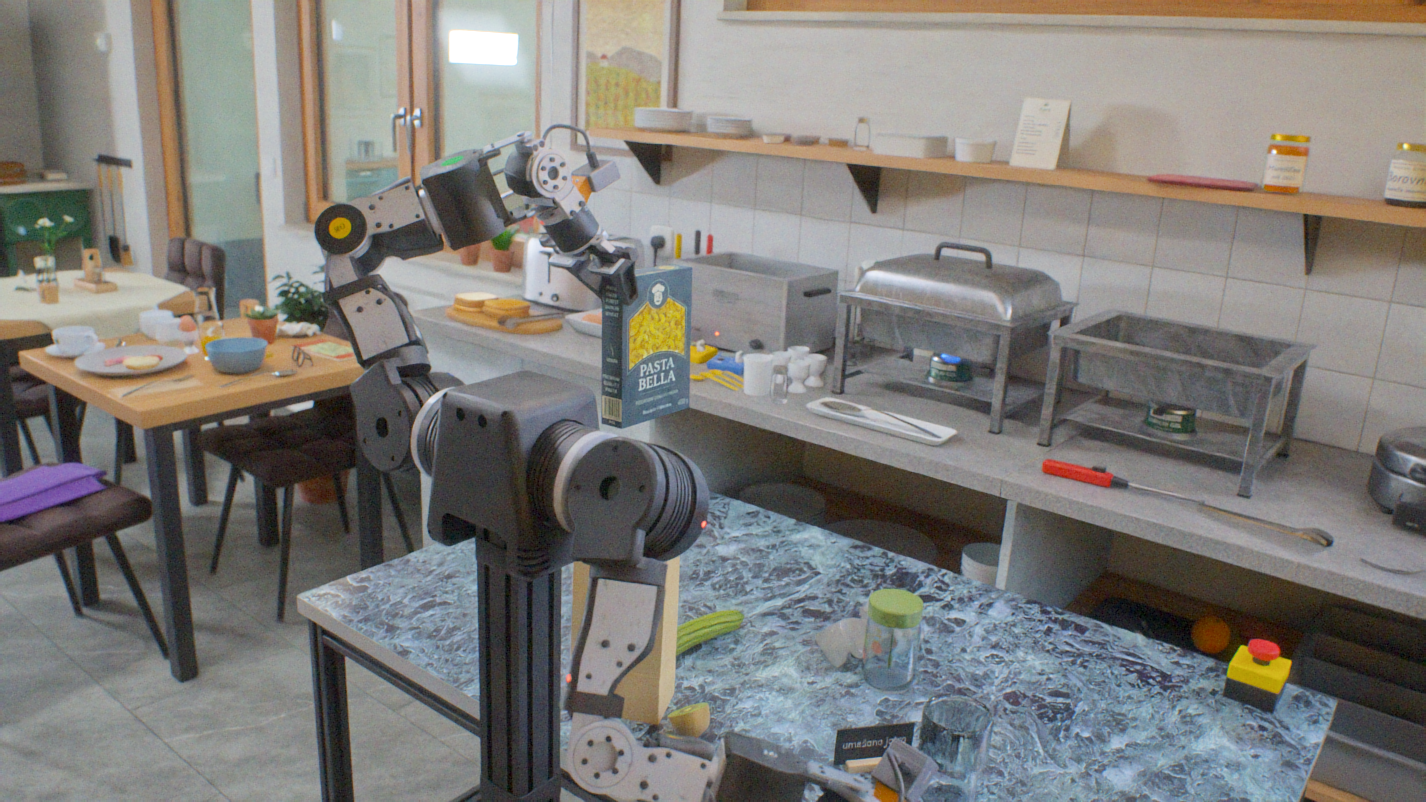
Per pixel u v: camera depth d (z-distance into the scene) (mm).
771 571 1820
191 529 3600
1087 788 1284
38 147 5888
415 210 1155
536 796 1140
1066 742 1375
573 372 2480
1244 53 2084
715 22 2867
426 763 2461
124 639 2901
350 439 3172
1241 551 1617
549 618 1110
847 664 1540
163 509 2579
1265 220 2108
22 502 2554
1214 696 1496
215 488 3951
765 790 888
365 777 2399
